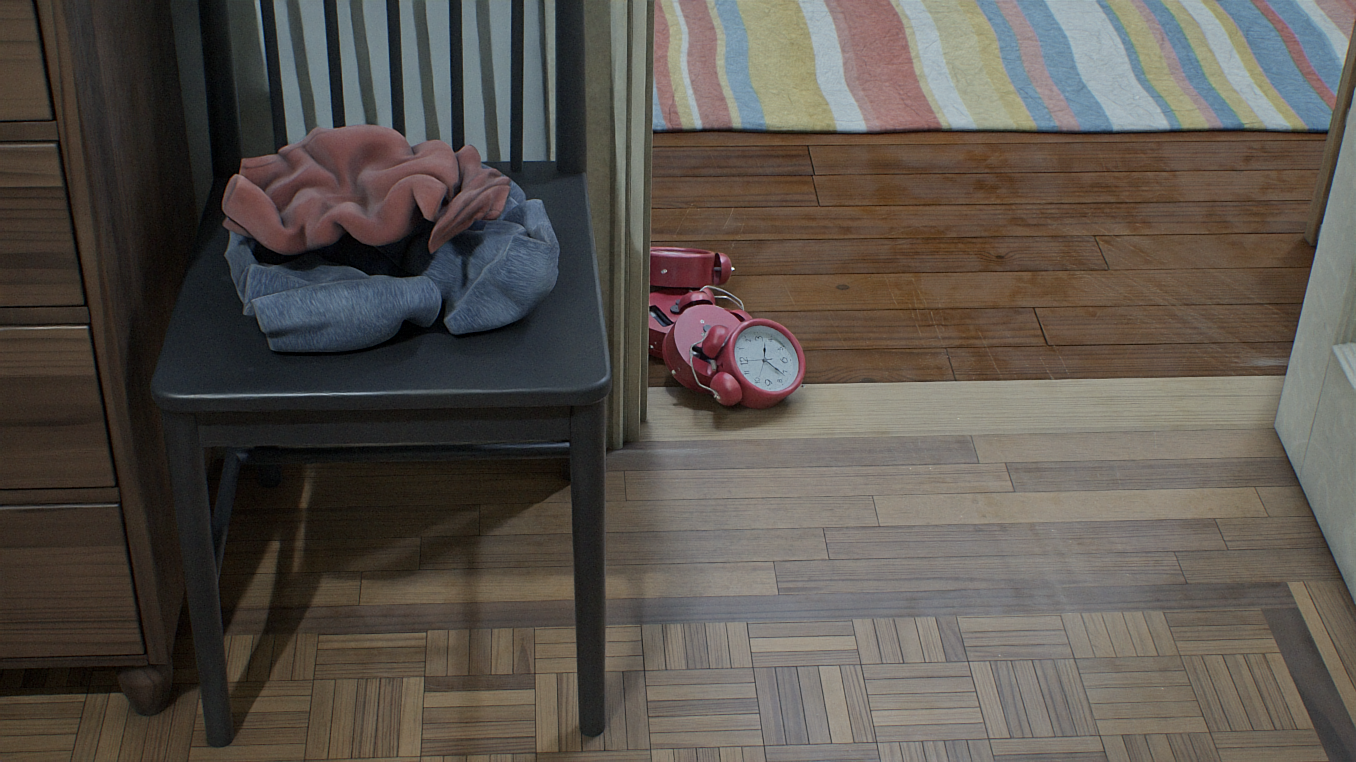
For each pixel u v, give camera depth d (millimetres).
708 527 2447
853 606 2336
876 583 2370
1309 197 3138
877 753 2147
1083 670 2259
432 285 1915
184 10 2206
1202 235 3037
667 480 2520
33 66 1708
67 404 1908
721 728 2171
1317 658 2284
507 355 1929
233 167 2187
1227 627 2323
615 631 2292
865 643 2286
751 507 2480
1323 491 2451
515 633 2285
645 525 2447
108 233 1841
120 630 2072
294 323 1880
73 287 1835
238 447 2212
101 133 1819
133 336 1946
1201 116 3327
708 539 2428
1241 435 2626
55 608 2050
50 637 2072
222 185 2178
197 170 2319
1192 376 2734
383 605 2318
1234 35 3592
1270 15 3664
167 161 2144
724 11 3621
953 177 3162
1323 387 2452
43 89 1721
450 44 2153
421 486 2498
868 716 2191
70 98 1731
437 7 2223
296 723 2162
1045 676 2249
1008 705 2210
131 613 2060
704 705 2199
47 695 2187
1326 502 2441
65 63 1712
